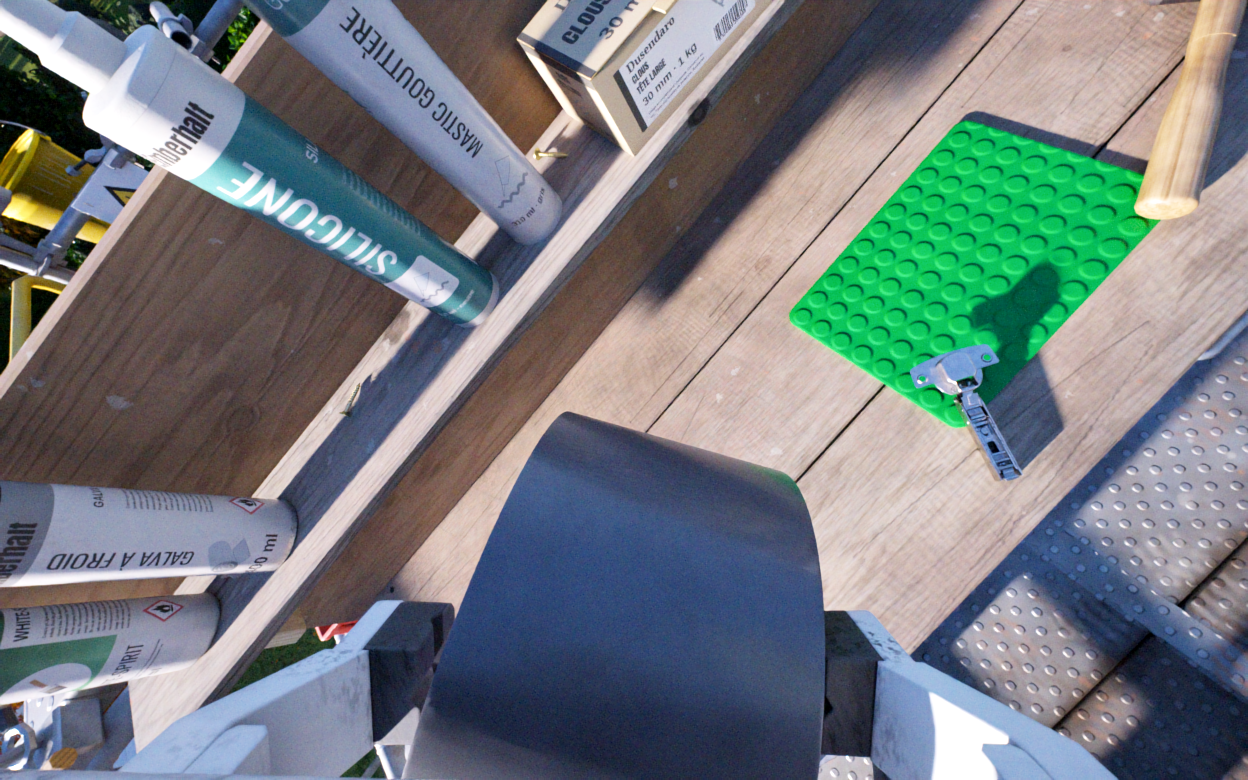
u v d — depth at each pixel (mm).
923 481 425
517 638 76
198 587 424
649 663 75
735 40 335
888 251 491
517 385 577
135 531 300
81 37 178
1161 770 861
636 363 587
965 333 440
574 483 94
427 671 85
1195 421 969
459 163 289
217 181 219
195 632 381
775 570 86
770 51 512
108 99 185
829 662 80
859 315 485
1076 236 425
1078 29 477
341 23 215
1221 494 925
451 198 384
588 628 77
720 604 81
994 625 1012
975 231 461
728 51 337
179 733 62
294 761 71
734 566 86
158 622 362
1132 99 440
